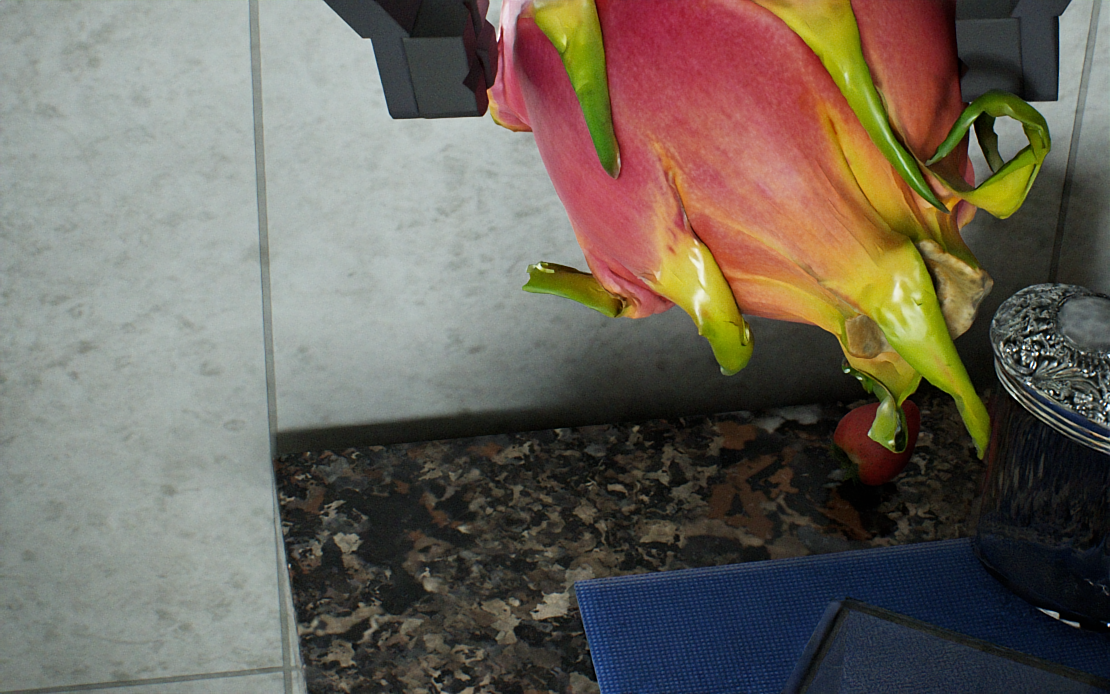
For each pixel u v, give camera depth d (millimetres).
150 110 781
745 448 861
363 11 419
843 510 840
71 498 860
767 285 410
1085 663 790
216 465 864
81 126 779
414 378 859
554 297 852
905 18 410
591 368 872
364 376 855
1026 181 404
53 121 776
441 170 815
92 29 761
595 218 419
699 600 802
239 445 861
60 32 760
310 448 868
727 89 401
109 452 852
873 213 401
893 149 399
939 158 400
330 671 775
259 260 820
